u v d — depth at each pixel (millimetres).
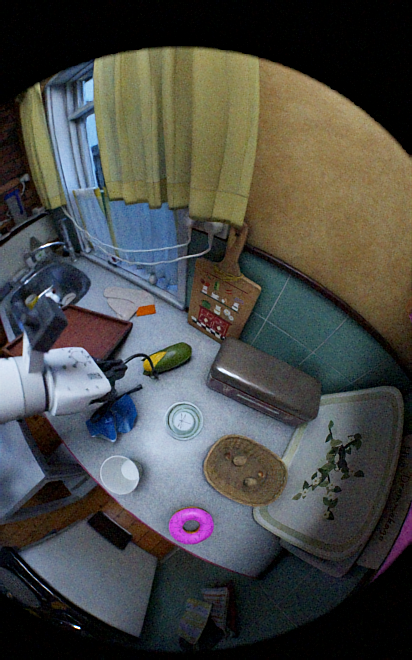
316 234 218
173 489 361
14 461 328
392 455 133
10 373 138
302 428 410
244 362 409
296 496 269
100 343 475
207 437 427
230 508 331
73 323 514
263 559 232
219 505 337
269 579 167
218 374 403
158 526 307
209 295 464
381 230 119
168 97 84
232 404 470
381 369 248
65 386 200
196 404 471
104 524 751
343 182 116
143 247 573
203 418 452
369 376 285
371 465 169
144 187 282
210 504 339
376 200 92
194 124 114
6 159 314
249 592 156
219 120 104
